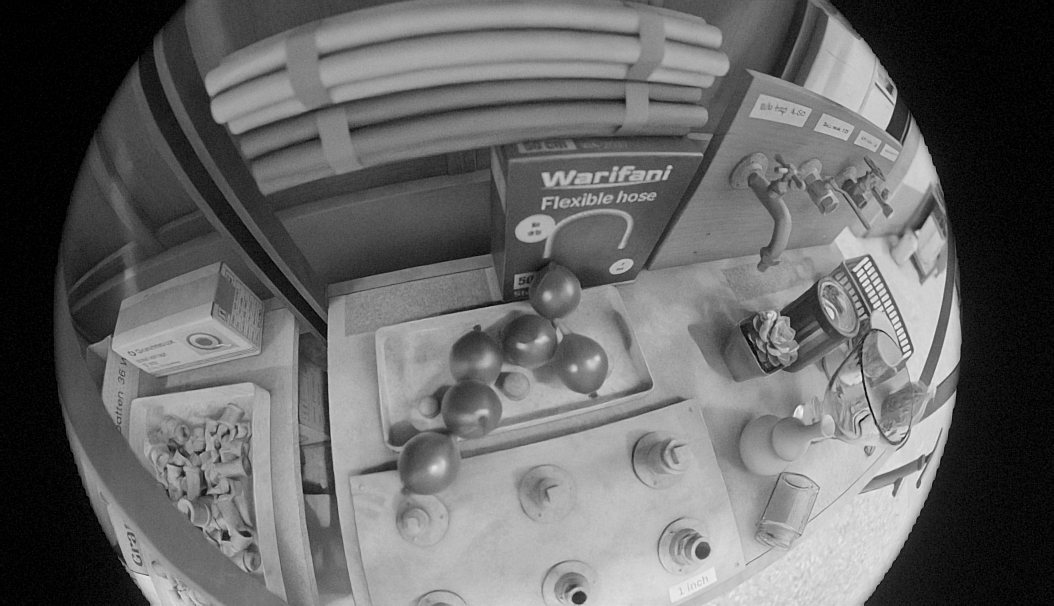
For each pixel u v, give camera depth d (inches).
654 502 15.37
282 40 6.92
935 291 47.78
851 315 15.43
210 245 23.17
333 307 20.68
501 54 8.59
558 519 14.90
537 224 15.40
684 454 14.02
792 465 16.71
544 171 12.69
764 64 20.55
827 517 14.88
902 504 25.94
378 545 14.13
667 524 14.85
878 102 38.83
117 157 13.37
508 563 14.06
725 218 18.70
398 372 18.90
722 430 17.85
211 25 10.50
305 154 9.80
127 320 14.07
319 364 36.04
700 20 8.99
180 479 13.66
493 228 19.44
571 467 16.18
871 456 16.40
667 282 22.29
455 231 30.38
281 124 9.12
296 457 16.75
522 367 19.28
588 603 13.02
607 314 20.93
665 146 13.07
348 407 17.95
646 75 10.12
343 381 18.60
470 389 15.04
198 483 14.02
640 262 20.08
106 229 17.72
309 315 22.04
